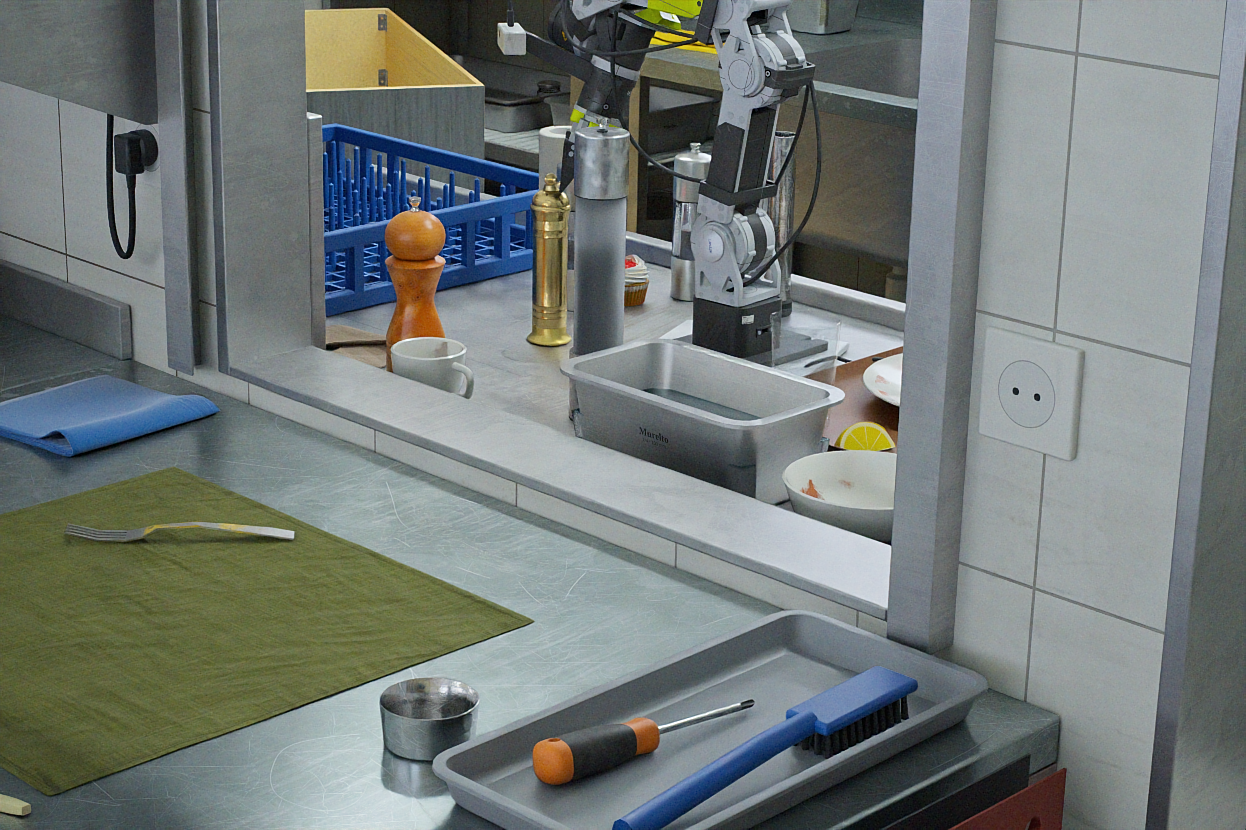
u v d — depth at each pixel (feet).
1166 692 5.712
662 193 18.062
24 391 8.196
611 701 5.821
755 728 5.820
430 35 19.620
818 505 7.098
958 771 5.684
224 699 5.930
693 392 8.043
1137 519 5.692
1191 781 5.823
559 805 5.425
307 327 8.379
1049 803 5.648
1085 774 5.959
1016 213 5.754
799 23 16.064
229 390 8.211
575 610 6.513
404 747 5.640
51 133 8.661
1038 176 5.687
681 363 8.069
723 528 6.824
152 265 8.382
